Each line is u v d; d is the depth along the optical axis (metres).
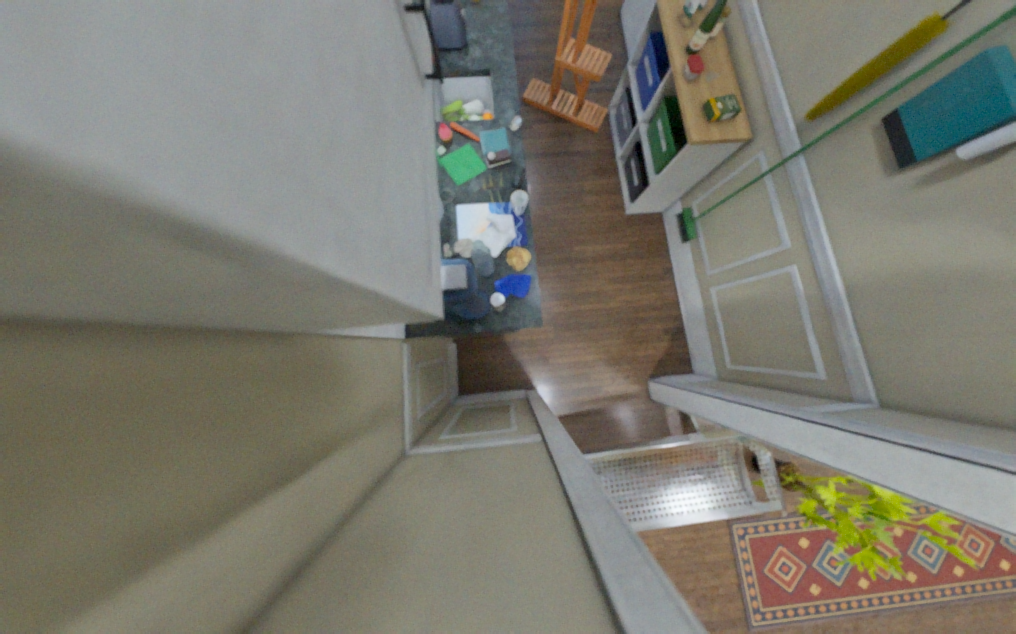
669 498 1.345
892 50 0.814
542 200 2.083
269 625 0.354
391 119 0.322
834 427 0.810
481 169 1.094
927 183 0.817
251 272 0.150
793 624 1.637
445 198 1.073
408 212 0.356
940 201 0.796
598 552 0.405
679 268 1.954
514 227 1.059
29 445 0.205
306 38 0.177
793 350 1.238
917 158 0.815
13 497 0.197
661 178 1.628
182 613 0.288
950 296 0.792
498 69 1.185
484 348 1.878
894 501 1.202
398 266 0.288
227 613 0.331
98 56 0.076
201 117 0.102
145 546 0.264
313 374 0.511
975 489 0.566
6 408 0.197
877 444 0.713
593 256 2.015
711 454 1.381
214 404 0.336
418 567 0.428
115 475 0.248
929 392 0.847
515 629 0.323
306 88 0.173
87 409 0.235
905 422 0.818
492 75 1.179
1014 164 0.679
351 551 0.476
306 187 0.165
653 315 1.949
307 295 0.213
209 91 0.112
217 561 0.325
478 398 1.703
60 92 0.069
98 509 0.236
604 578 0.361
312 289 0.198
